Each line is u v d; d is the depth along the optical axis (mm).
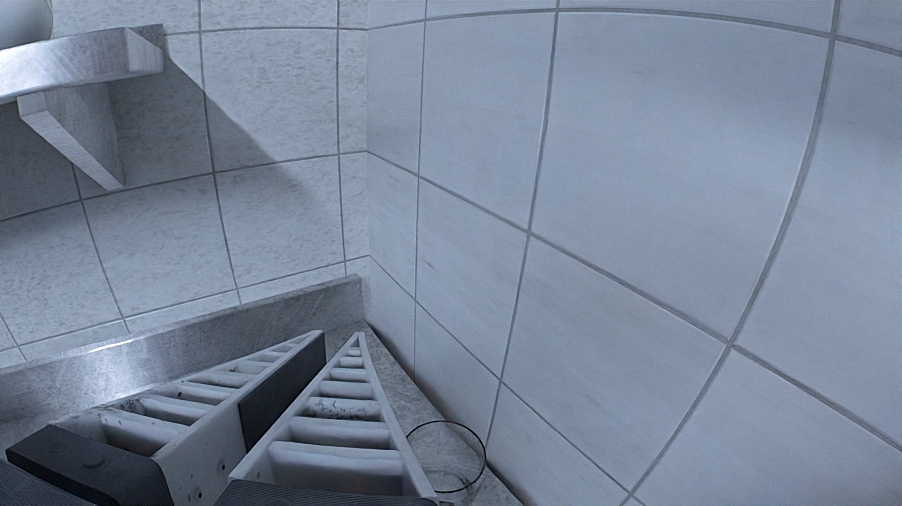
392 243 607
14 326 345
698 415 235
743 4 156
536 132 317
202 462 63
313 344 140
